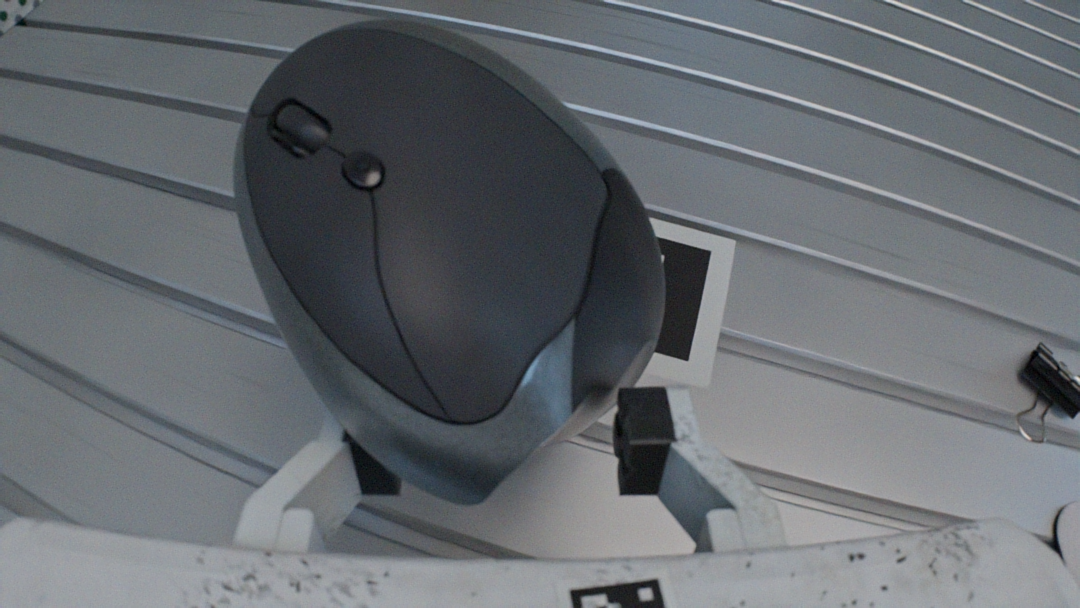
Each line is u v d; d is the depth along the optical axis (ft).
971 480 0.773
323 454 0.432
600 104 1.138
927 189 1.068
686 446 0.447
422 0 1.310
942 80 1.264
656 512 0.752
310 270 0.368
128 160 1.040
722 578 0.341
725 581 0.339
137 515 0.711
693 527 0.456
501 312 0.378
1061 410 0.831
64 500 0.710
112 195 0.994
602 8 1.311
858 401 0.838
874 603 0.324
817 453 0.796
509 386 0.377
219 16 1.285
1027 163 1.137
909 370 0.866
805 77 1.220
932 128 1.166
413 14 1.287
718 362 0.865
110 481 0.732
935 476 0.777
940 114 1.194
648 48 1.238
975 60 1.329
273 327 0.887
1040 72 1.341
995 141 1.164
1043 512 0.743
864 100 1.194
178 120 1.096
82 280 0.898
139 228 0.956
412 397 0.362
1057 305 0.941
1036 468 0.780
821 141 1.117
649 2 1.335
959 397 0.845
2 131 1.092
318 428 0.793
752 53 1.252
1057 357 0.883
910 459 0.791
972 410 0.851
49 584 0.307
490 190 0.404
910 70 1.271
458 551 0.757
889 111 1.182
